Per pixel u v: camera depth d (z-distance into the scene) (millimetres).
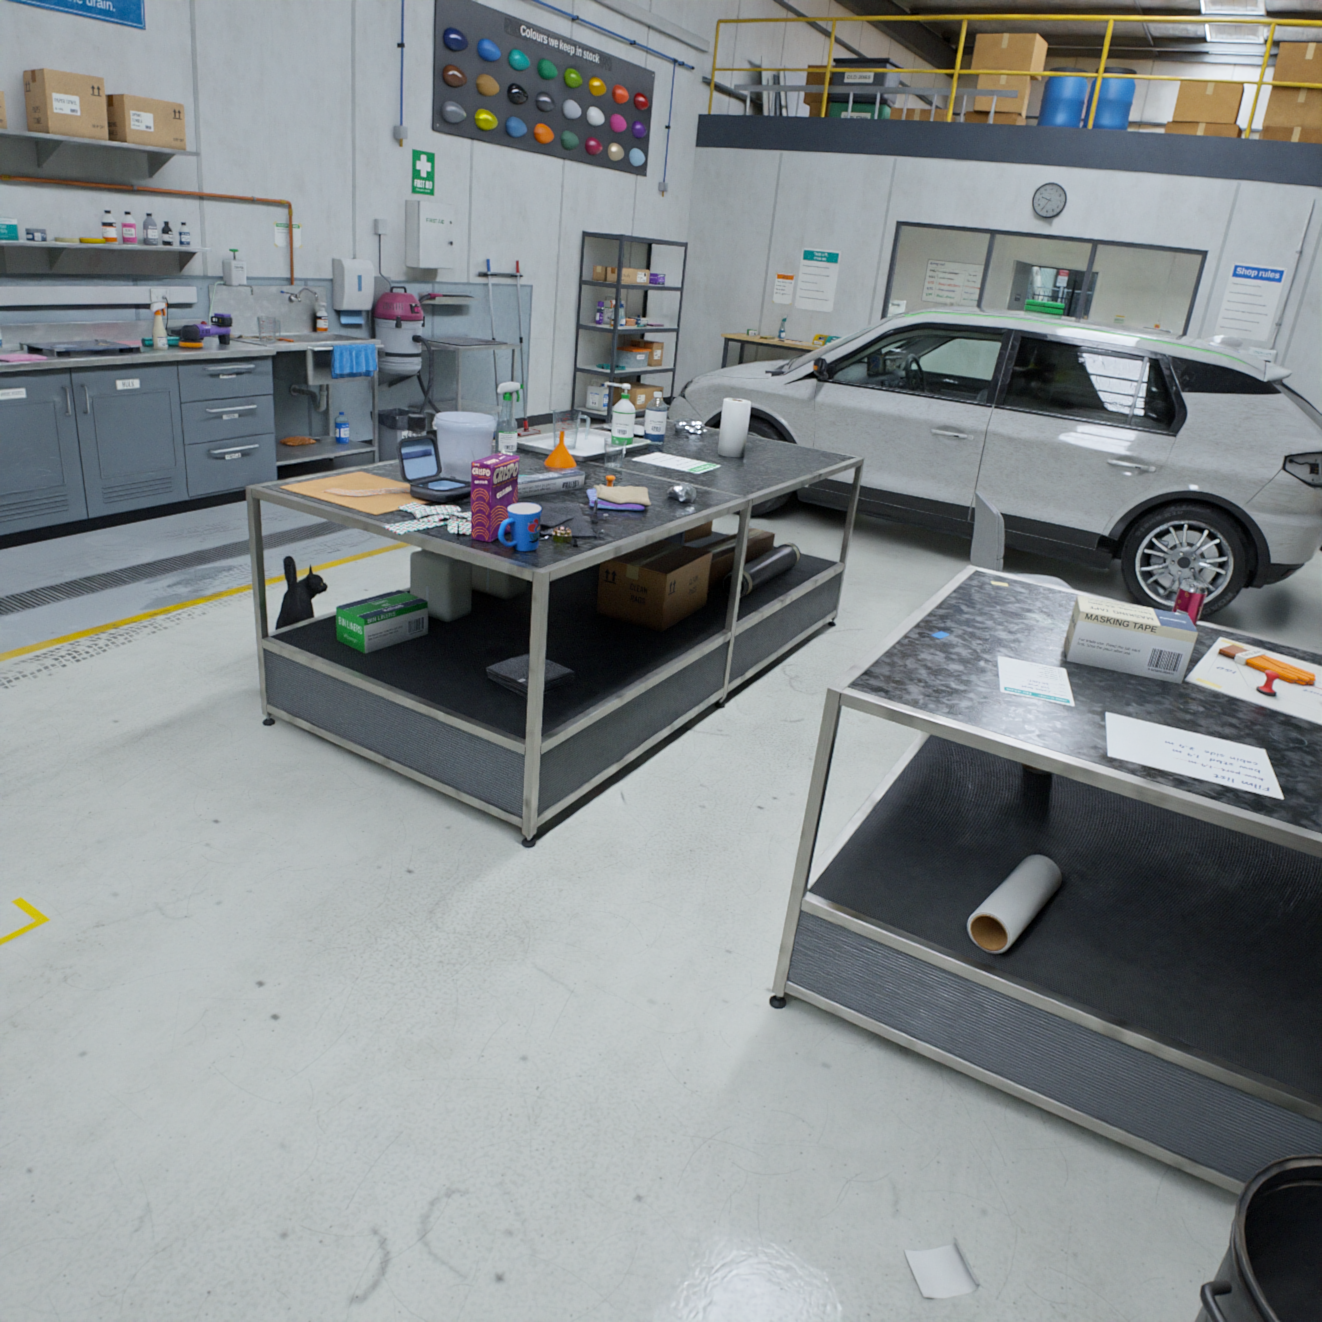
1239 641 2405
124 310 5303
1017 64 8640
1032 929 2035
